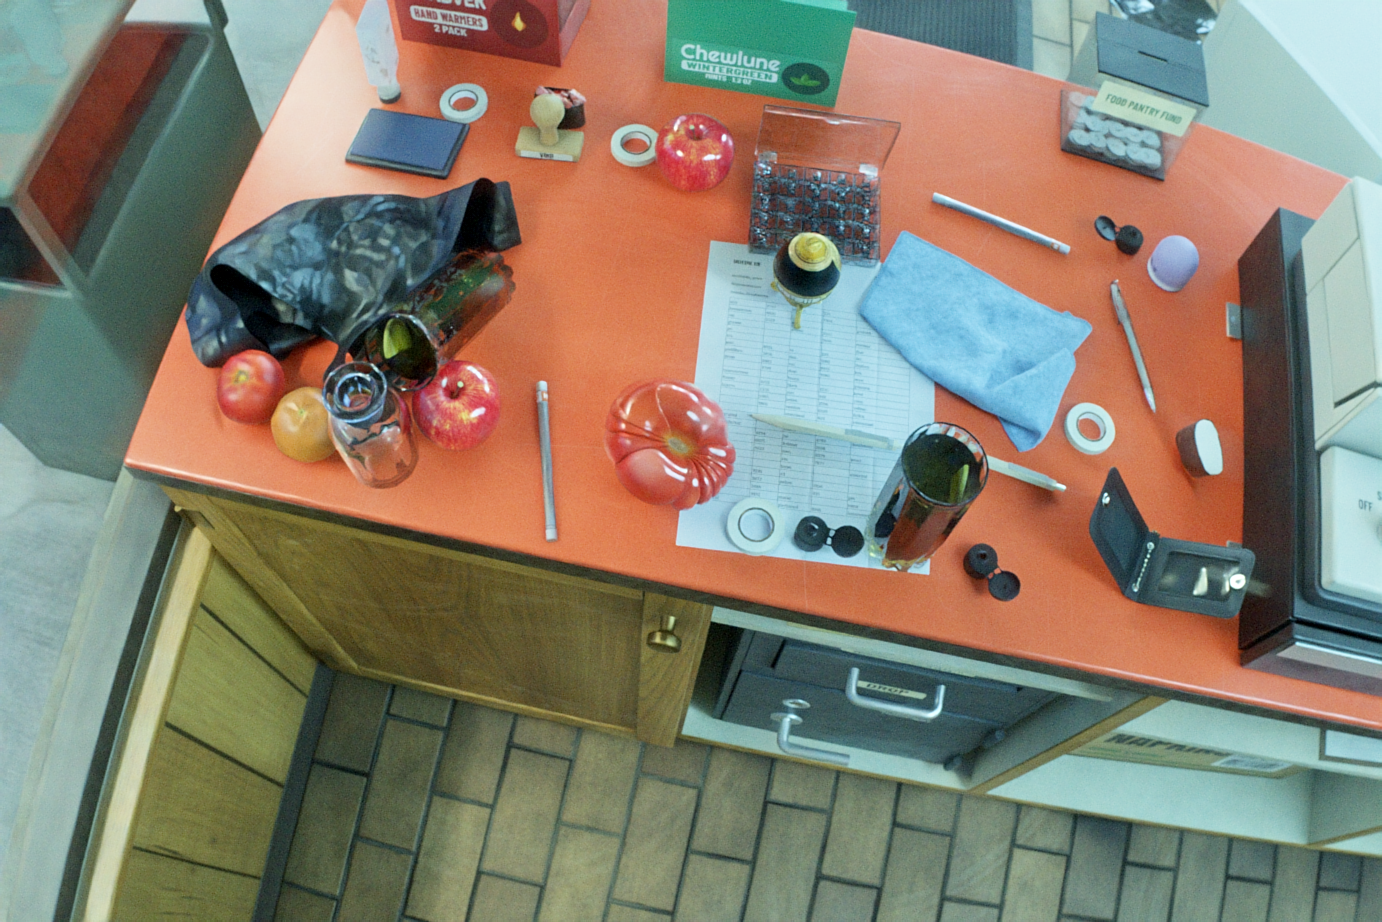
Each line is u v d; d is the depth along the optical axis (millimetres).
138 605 1212
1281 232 983
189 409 1006
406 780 1812
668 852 1787
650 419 922
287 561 1231
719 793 1819
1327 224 895
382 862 1768
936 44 2329
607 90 1131
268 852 1669
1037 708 1326
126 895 1182
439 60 1143
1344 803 1593
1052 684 1189
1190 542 961
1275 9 1446
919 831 1804
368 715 1844
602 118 1119
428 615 1312
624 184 1092
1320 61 1415
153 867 1251
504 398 1015
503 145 1105
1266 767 1639
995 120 1136
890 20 2347
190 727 1310
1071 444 1015
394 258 1013
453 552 1050
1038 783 1712
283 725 1657
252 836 1593
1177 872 1782
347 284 1015
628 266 1061
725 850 1790
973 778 1702
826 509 988
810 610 961
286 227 997
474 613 1257
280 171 1094
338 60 1143
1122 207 1106
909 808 1816
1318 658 878
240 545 1195
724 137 1036
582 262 1062
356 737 1832
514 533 975
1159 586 956
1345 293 851
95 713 1166
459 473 991
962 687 1283
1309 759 1284
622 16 1168
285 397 959
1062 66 2338
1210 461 971
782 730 1594
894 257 1070
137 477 1015
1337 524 832
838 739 1675
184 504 1099
